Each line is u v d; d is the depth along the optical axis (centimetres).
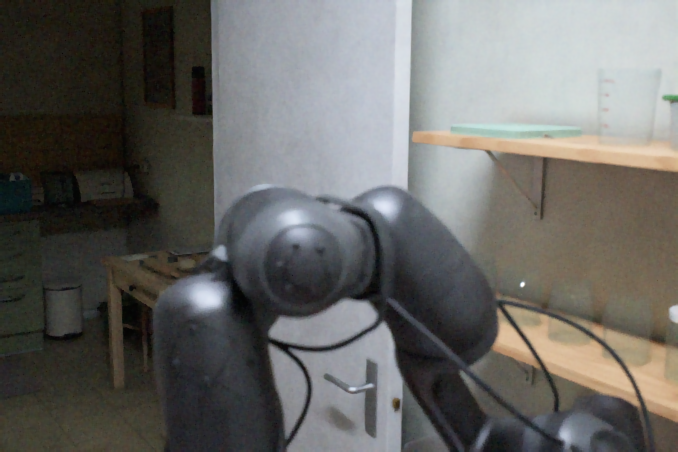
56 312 546.8
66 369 495.2
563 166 155.9
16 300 510.7
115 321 457.6
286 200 71.2
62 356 518.0
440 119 184.0
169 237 538.6
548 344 138.8
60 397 452.0
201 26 470.3
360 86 178.6
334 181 191.1
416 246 76.4
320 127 194.5
